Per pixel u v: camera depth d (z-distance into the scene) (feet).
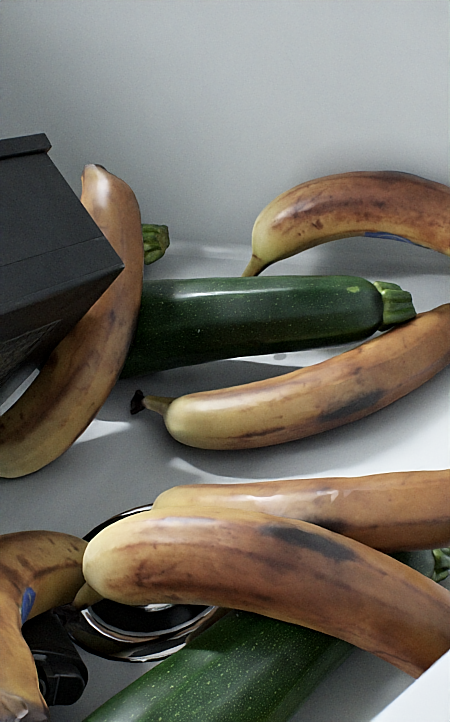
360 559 1.306
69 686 1.370
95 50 2.215
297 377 1.801
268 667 1.331
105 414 1.979
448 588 1.552
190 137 2.237
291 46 2.054
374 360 1.810
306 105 2.104
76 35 2.214
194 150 2.249
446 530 1.379
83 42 2.216
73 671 1.380
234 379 2.000
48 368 1.851
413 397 1.884
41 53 2.267
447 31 1.930
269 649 1.343
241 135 2.190
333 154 2.136
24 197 1.678
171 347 1.918
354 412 1.793
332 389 1.779
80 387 1.823
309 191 2.079
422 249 2.169
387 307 1.882
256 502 1.435
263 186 2.231
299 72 2.075
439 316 1.898
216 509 1.358
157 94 2.214
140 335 1.920
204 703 1.283
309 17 2.012
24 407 1.843
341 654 1.405
